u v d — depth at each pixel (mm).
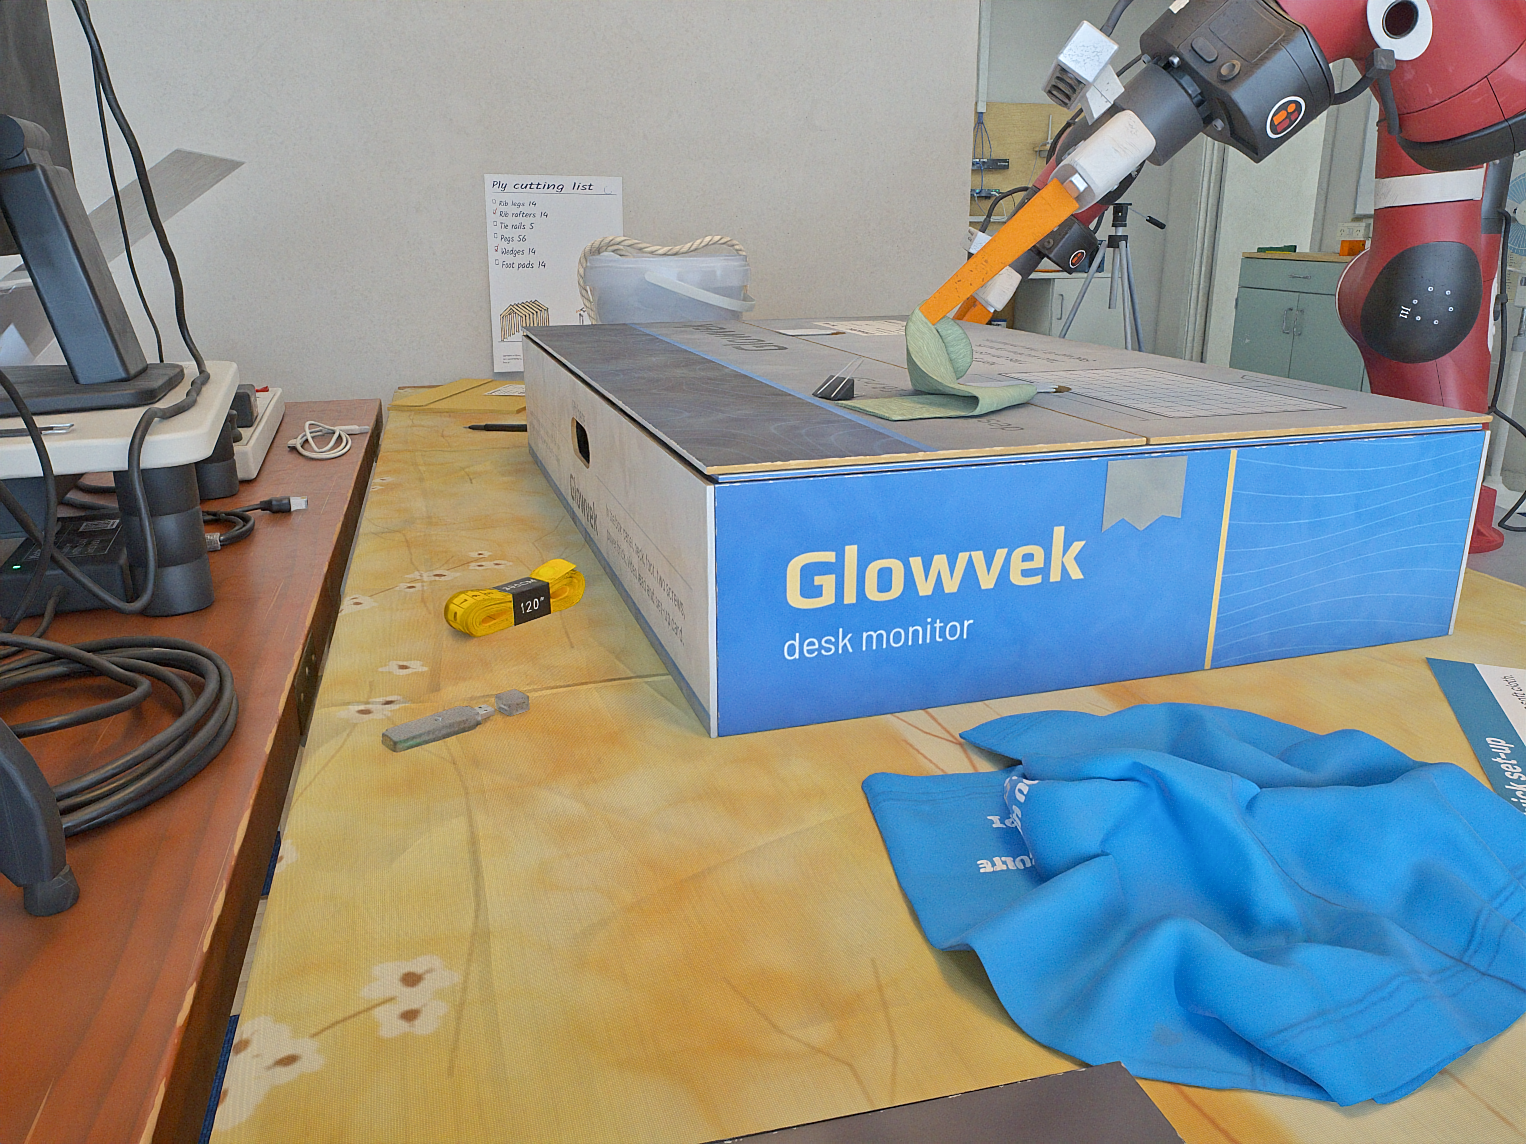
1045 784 436
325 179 1667
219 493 996
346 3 1608
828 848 459
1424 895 402
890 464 544
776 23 1766
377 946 393
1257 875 394
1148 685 618
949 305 688
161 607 696
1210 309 6111
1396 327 1276
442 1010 363
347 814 479
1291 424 619
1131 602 608
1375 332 1304
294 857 446
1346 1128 315
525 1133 315
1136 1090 262
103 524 793
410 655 658
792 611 549
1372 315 1297
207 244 1651
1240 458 603
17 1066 325
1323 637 657
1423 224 1224
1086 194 637
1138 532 597
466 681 624
